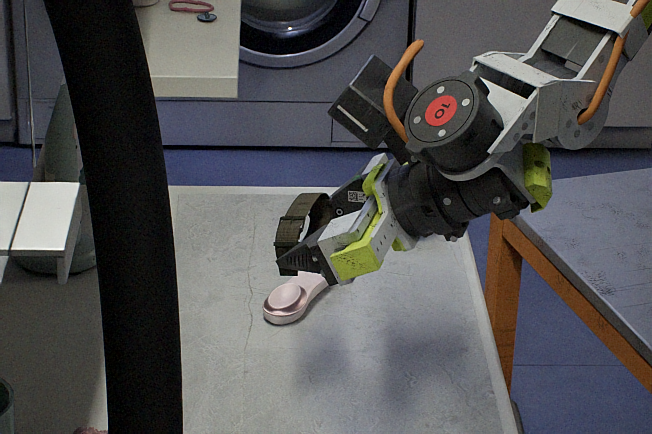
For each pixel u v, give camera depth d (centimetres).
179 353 13.9
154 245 13.2
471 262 153.8
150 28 183.6
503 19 370.7
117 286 13.3
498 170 119.4
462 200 121.4
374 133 120.4
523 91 121.7
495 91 120.2
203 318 142.6
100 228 13.2
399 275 150.8
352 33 370.6
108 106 12.6
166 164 378.6
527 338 311.0
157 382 13.8
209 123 383.1
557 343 309.6
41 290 146.6
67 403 130.0
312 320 142.9
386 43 375.4
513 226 160.8
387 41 375.2
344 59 376.8
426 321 143.3
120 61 12.4
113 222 13.0
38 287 147.1
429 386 133.6
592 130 122.0
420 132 116.6
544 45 123.7
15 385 132.2
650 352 136.4
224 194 165.5
